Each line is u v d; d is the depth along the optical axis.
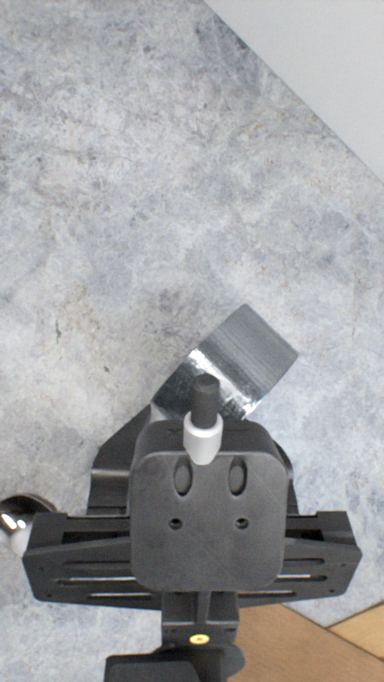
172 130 0.449
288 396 0.443
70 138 0.437
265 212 0.454
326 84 0.428
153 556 0.146
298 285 0.453
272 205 0.456
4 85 0.433
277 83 0.466
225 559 0.147
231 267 0.446
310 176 0.463
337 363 0.451
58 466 0.413
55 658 0.401
